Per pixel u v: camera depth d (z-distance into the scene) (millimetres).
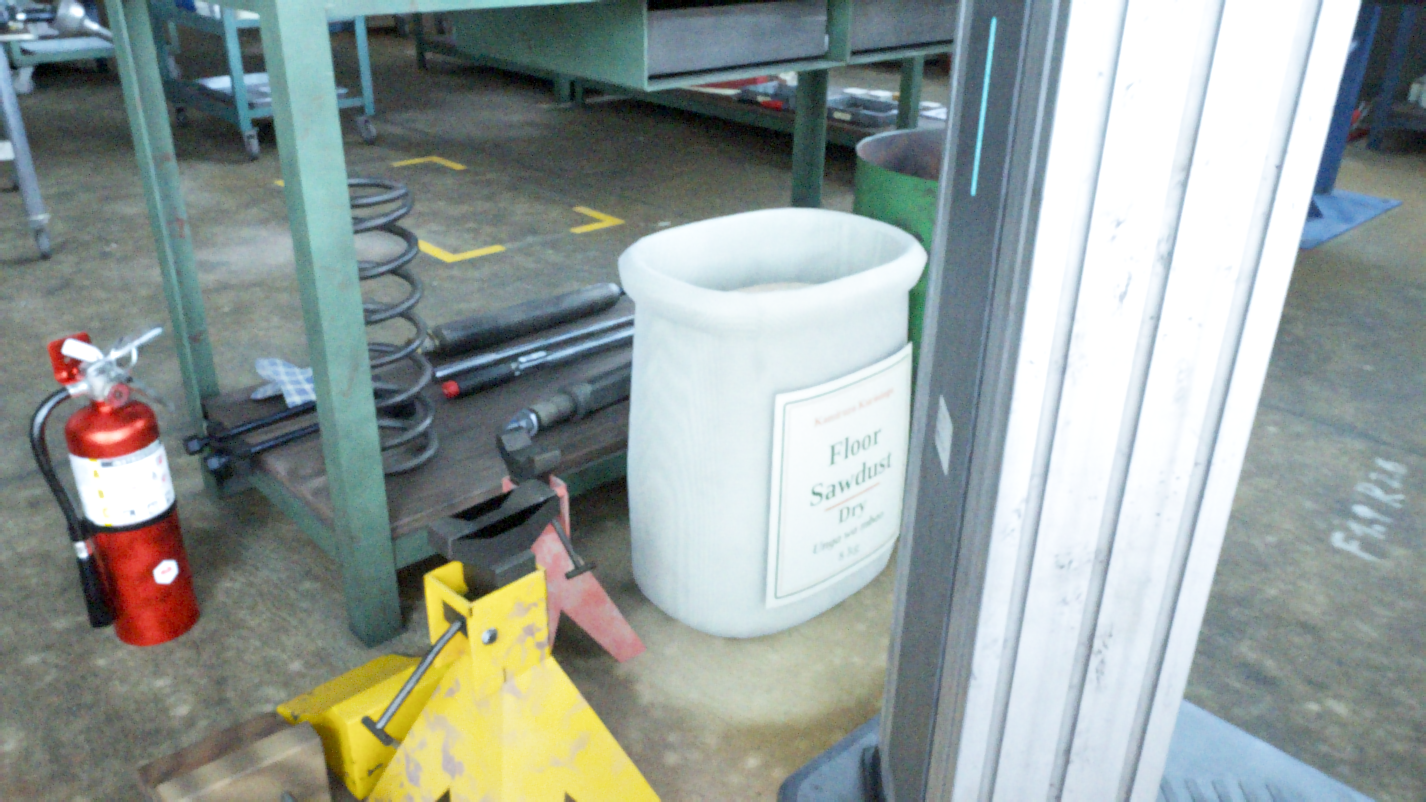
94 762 1241
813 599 1465
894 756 795
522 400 1756
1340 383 2281
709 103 4287
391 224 1386
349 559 1389
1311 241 3193
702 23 1599
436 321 2499
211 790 1066
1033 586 531
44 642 1432
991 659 550
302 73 1133
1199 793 891
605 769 1084
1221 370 484
